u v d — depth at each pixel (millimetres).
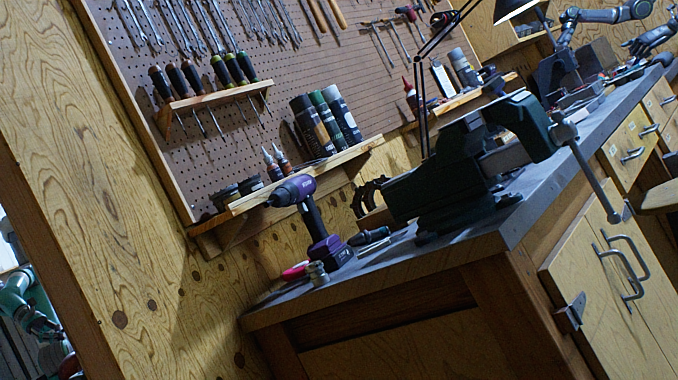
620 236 1456
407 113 2551
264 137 1833
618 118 2002
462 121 1224
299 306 1400
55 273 1300
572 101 2579
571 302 1196
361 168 2060
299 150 1933
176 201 1511
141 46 1614
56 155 1341
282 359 1509
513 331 1170
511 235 1130
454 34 3241
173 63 1589
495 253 1120
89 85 1476
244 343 1518
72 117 1407
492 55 3352
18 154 1280
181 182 1531
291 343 1485
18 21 1404
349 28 2464
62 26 1486
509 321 1169
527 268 1177
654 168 2305
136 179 1470
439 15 2997
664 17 3890
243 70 1827
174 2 1767
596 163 1741
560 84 3250
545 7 4070
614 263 1450
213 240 1542
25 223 1312
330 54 2287
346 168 2074
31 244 1321
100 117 1463
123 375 1262
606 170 1757
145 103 1544
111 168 1430
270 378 1536
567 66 3194
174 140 1568
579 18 3492
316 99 1952
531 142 1184
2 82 1317
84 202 1346
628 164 1870
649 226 2365
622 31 4014
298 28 2194
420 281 1274
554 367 1148
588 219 1446
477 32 3364
